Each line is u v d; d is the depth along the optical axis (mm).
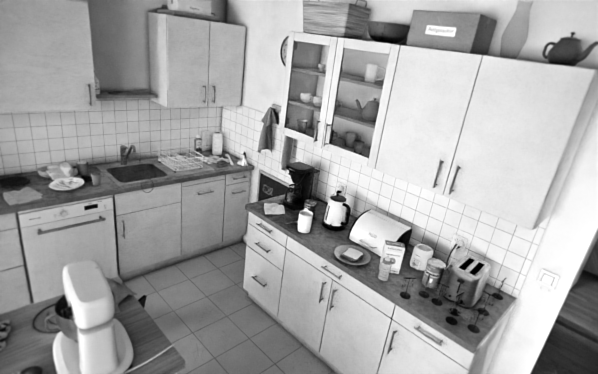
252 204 2876
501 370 2314
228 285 3372
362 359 2330
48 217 2566
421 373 2033
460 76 1831
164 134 3575
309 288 2566
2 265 2485
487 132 1789
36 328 1514
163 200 3167
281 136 3348
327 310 2477
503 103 1718
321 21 2452
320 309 2525
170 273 3424
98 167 3150
